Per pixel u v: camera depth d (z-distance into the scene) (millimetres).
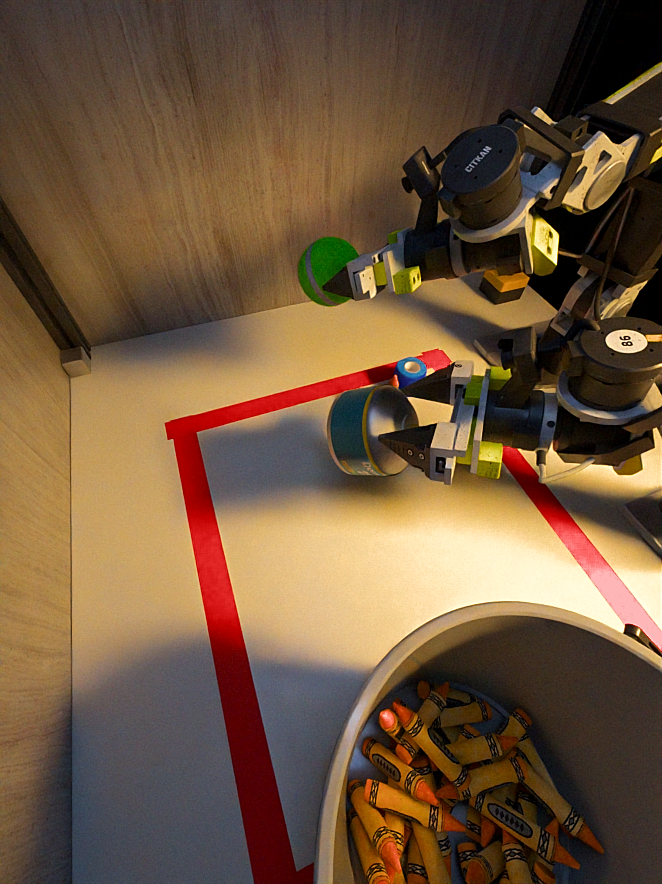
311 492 607
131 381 736
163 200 639
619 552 560
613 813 337
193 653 477
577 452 368
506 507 598
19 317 602
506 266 396
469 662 387
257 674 465
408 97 650
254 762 418
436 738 370
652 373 286
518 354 328
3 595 387
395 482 620
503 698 427
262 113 597
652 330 300
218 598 514
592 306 609
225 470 627
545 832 344
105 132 551
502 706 440
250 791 405
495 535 572
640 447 339
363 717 244
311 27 543
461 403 423
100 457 637
